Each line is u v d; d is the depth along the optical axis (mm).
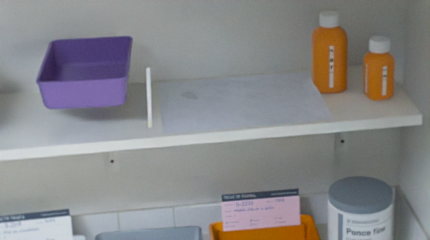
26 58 1707
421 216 1760
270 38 1742
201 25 1717
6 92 1730
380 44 1591
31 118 1622
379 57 1600
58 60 1676
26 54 1704
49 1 1669
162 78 1751
